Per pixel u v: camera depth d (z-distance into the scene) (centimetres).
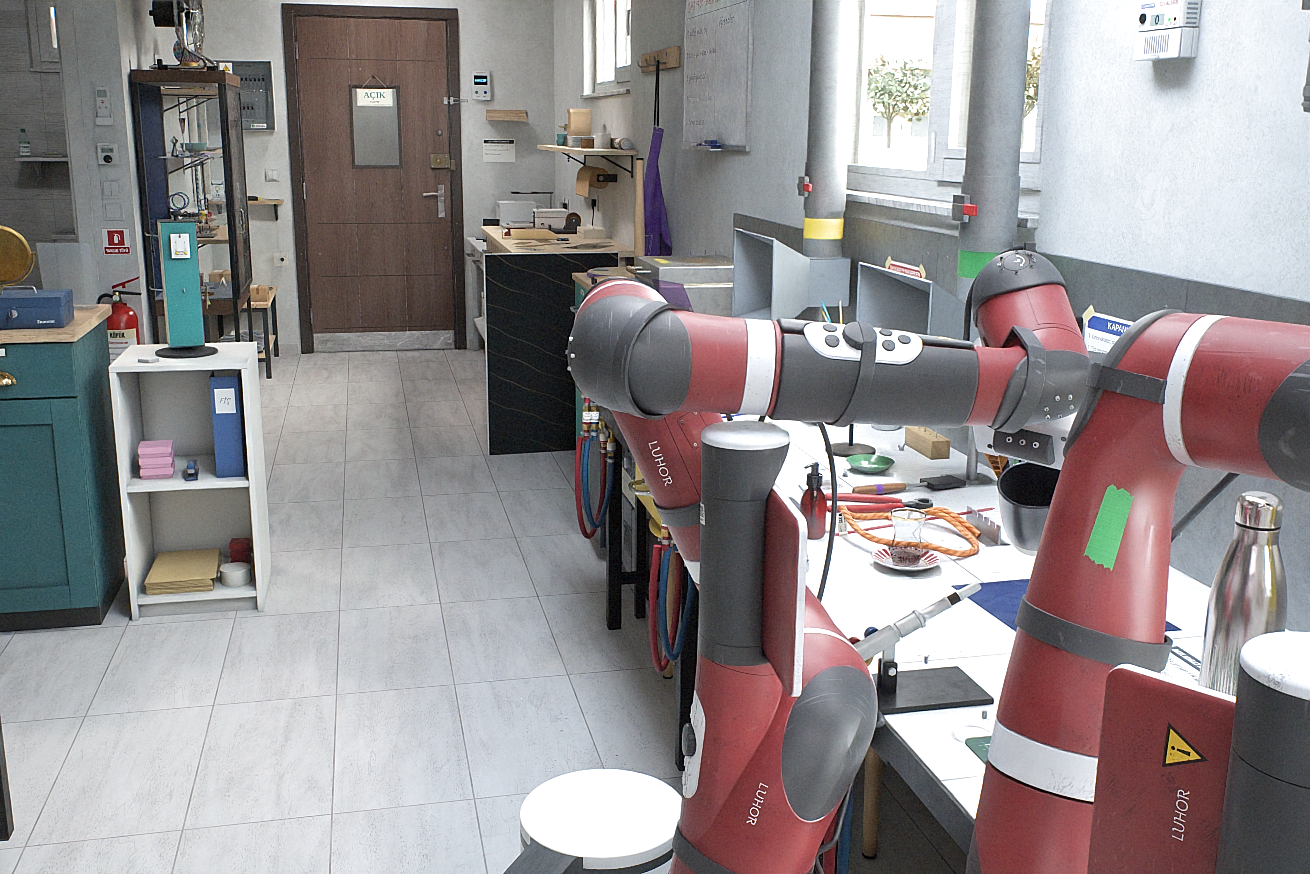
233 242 564.5
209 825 272.7
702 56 470.6
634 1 585.6
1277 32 179.0
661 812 196.7
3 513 361.4
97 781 290.4
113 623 382.1
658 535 330.7
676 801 200.5
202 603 390.2
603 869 186.5
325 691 337.8
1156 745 76.5
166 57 651.4
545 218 703.2
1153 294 207.2
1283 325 82.2
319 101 802.5
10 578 365.9
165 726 317.2
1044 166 241.5
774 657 114.0
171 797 283.8
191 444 410.7
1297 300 175.3
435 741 311.0
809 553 210.6
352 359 817.3
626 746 309.6
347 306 835.6
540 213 701.9
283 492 520.1
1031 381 115.9
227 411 381.1
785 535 108.9
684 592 287.3
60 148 774.4
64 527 365.3
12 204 775.5
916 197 312.4
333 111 805.8
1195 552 199.5
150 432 407.0
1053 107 237.5
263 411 666.5
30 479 360.9
